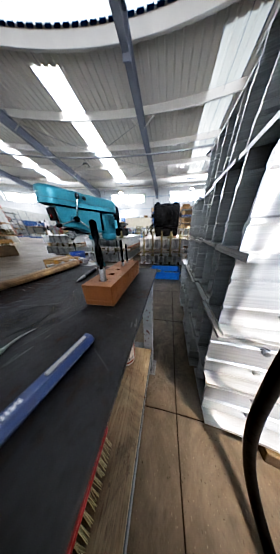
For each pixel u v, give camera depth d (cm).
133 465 31.5
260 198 21.1
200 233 61.7
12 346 16.0
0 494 8.4
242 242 24.0
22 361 14.2
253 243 23.8
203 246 55.8
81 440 9.3
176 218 224.1
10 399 11.6
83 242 320.5
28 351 15.2
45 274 36.3
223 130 50.4
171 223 230.1
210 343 34.7
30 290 29.6
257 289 27.4
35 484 8.4
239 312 30.3
